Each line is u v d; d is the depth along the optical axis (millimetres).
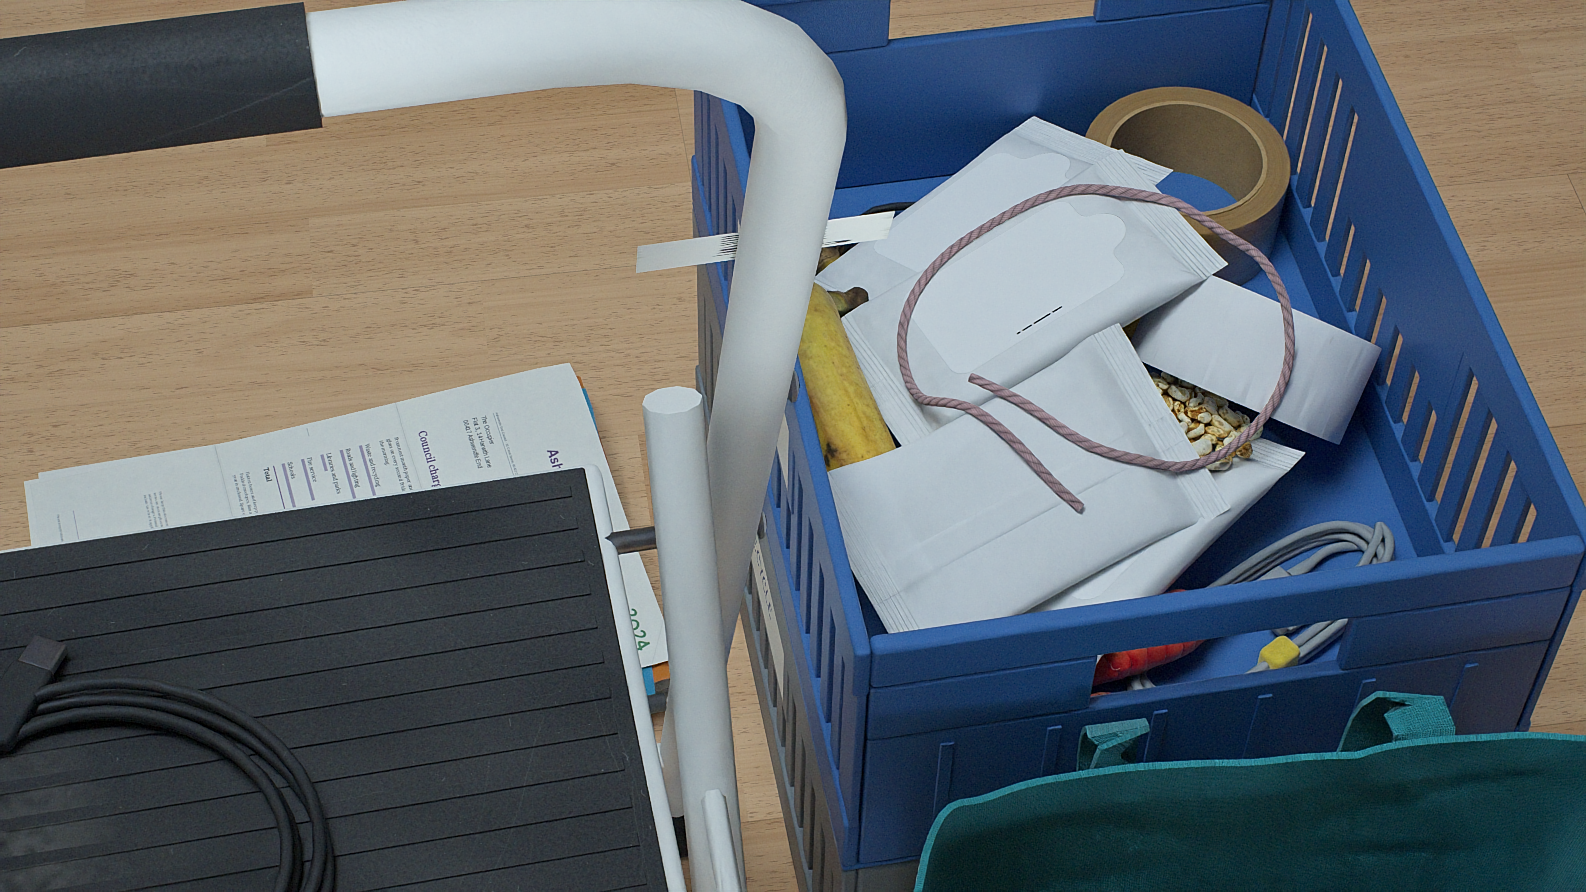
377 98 566
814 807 1247
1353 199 1272
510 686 877
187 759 856
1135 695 1086
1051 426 1179
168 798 847
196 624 890
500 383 1485
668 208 1627
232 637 886
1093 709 1083
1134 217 1248
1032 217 1258
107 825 842
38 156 556
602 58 570
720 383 790
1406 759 1058
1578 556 1061
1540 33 1739
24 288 1578
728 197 1245
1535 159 1666
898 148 1380
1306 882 1133
